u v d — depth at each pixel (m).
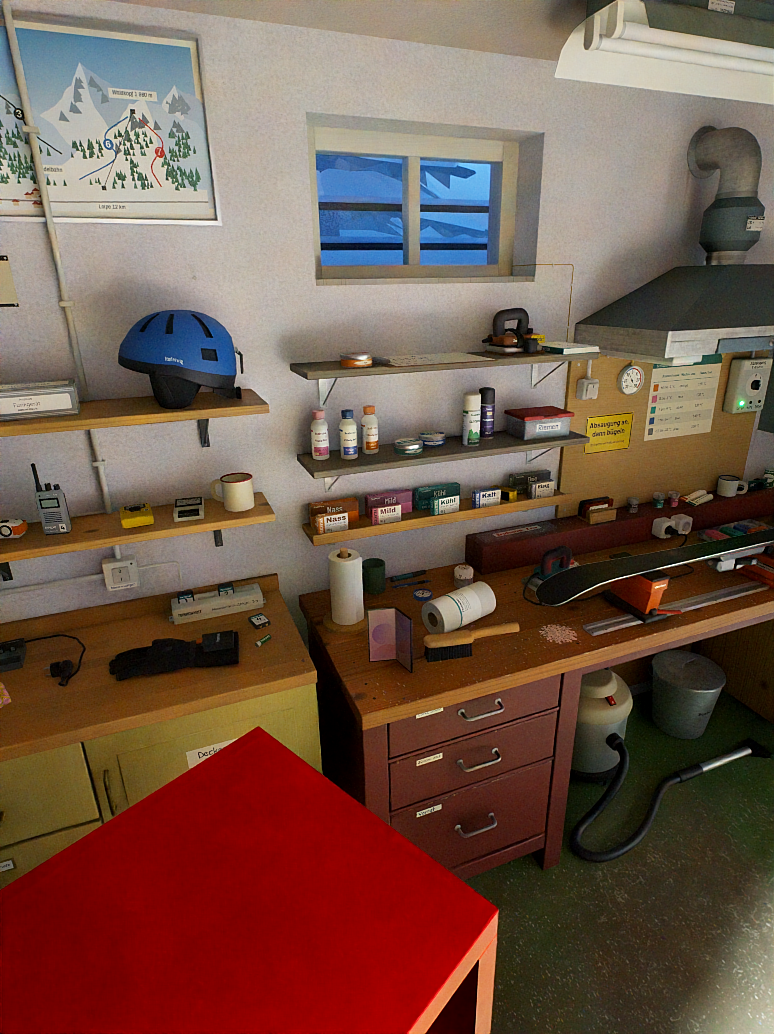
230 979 0.530
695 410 2.238
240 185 1.457
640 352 1.699
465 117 1.601
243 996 0.518
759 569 1.932
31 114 1.256
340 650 1.598
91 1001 0.516
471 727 1.576
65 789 1.320
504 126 1.647
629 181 1.846
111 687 1.401
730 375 2.235
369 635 1.514
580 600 1.821
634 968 1.640
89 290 1.413
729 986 1.595
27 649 1.556
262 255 1.528
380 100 1.510
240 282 1.530
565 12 1.344
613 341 1.792
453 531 2.039
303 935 0.565
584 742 2.140
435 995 0.517
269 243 1.524
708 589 1.880
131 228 1.403
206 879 0.620
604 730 2.114
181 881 0.619
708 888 1.852
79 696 1.372
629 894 1.838
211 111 1.385
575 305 1.922
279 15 1.335
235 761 0.774
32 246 1.344
